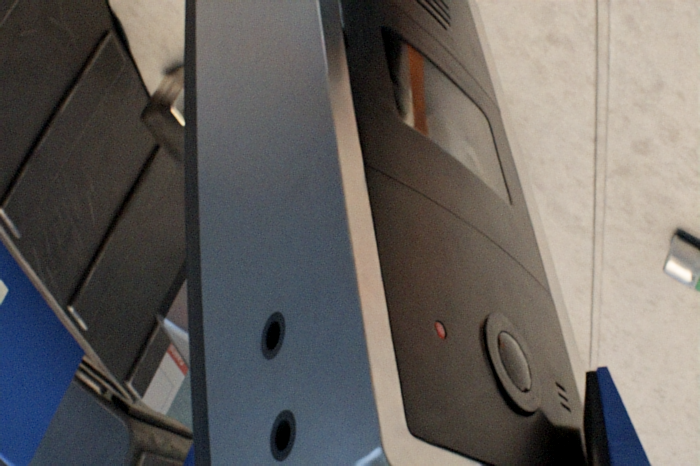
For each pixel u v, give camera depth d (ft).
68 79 1.400
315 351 0.362
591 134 1.019
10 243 1.367
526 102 1.044
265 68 0.462
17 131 1.314
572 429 0.452
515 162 0.581
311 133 0.411
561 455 0.427
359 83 0.437
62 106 1.390
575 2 0.881
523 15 0.938
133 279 1.732
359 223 0.378
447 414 0.358
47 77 1.349
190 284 0.460
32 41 1.292
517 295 0.466
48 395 1.753
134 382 1.798
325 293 0.368
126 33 1.501
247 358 0.397
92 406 2.350
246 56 0.483
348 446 0.331
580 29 0.905
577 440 0.452
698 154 0.938
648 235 1.098
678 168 0.974
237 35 0.499
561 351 0.493
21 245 1.390
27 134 1.338
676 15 0.816
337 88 0.418
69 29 1.368
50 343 1.723
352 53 0.447
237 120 0.468
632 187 1.047
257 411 0.380
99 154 1.533
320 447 0.342
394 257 0.386
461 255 0.432
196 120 0.510
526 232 0.530
